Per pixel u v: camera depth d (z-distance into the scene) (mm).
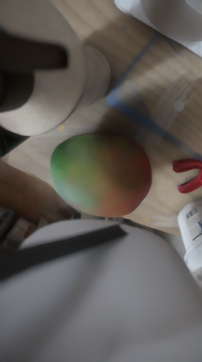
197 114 211
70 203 160
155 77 178
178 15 101
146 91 186
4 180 955
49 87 57
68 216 1231
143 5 122
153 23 135
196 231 240
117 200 157
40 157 203
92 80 112
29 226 1159
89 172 145
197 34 126
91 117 191
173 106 201
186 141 230
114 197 155
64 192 153
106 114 193
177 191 276
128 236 53
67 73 60
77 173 144
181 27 117
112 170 149
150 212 292
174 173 256
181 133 223
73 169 145
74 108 76
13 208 1099
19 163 199
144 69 171
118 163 152
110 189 150
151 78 178
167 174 255
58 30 52
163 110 202
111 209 161
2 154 94
